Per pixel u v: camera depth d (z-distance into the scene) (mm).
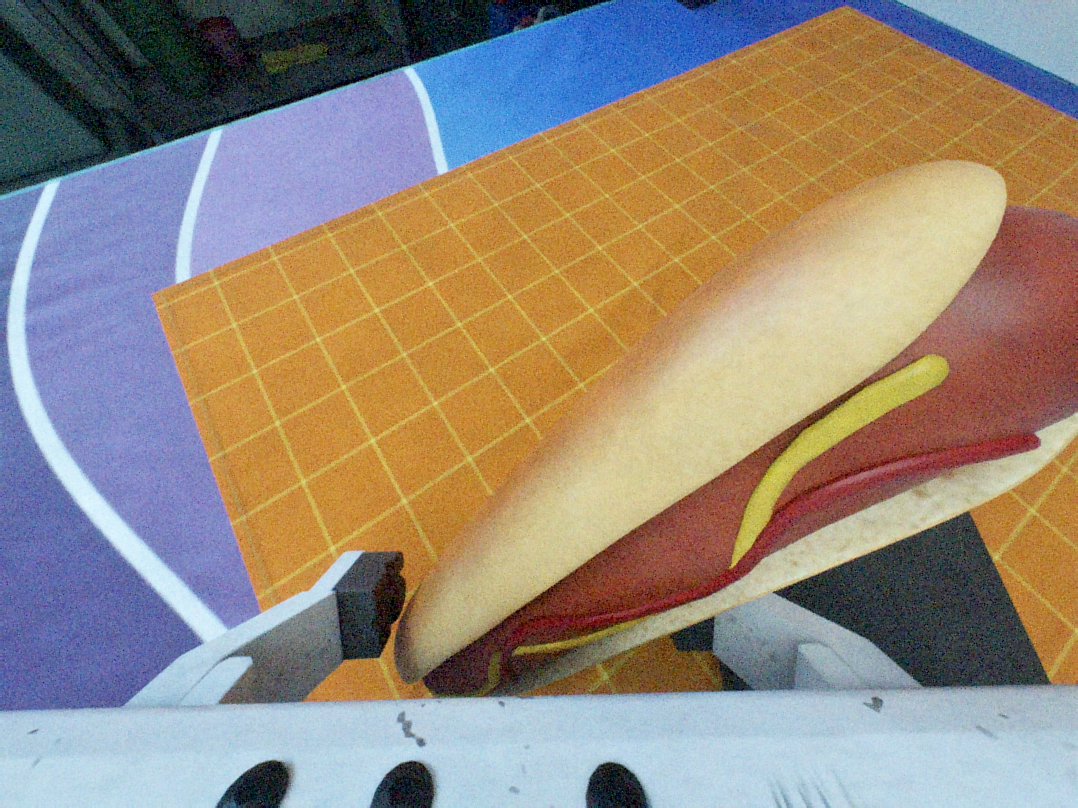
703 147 303
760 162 297
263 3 1548
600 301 236
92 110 1428
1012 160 307
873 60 366
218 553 171
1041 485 195
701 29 384
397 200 268
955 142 315
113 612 161
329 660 73
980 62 372
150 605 162
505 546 53
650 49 365
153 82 1433
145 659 154
